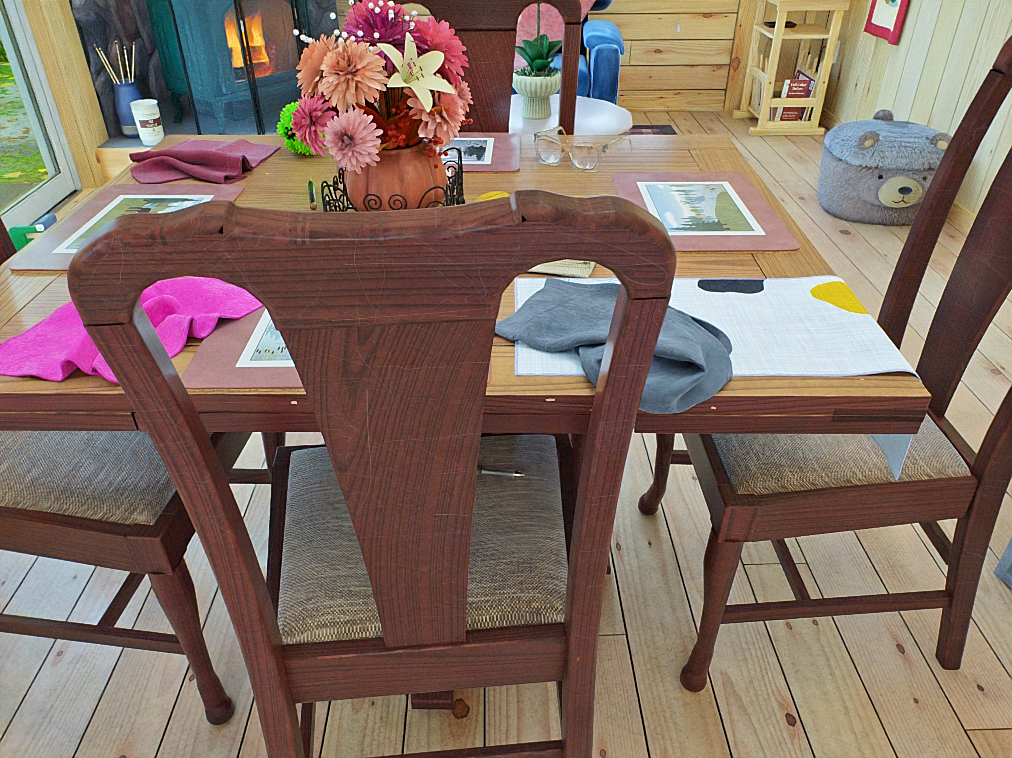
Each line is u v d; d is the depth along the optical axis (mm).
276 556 1018
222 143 1477
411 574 815
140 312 555
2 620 1251
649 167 1367
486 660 905
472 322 582
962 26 3028
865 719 1300
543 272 1010
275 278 520
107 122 3510
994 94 1181
